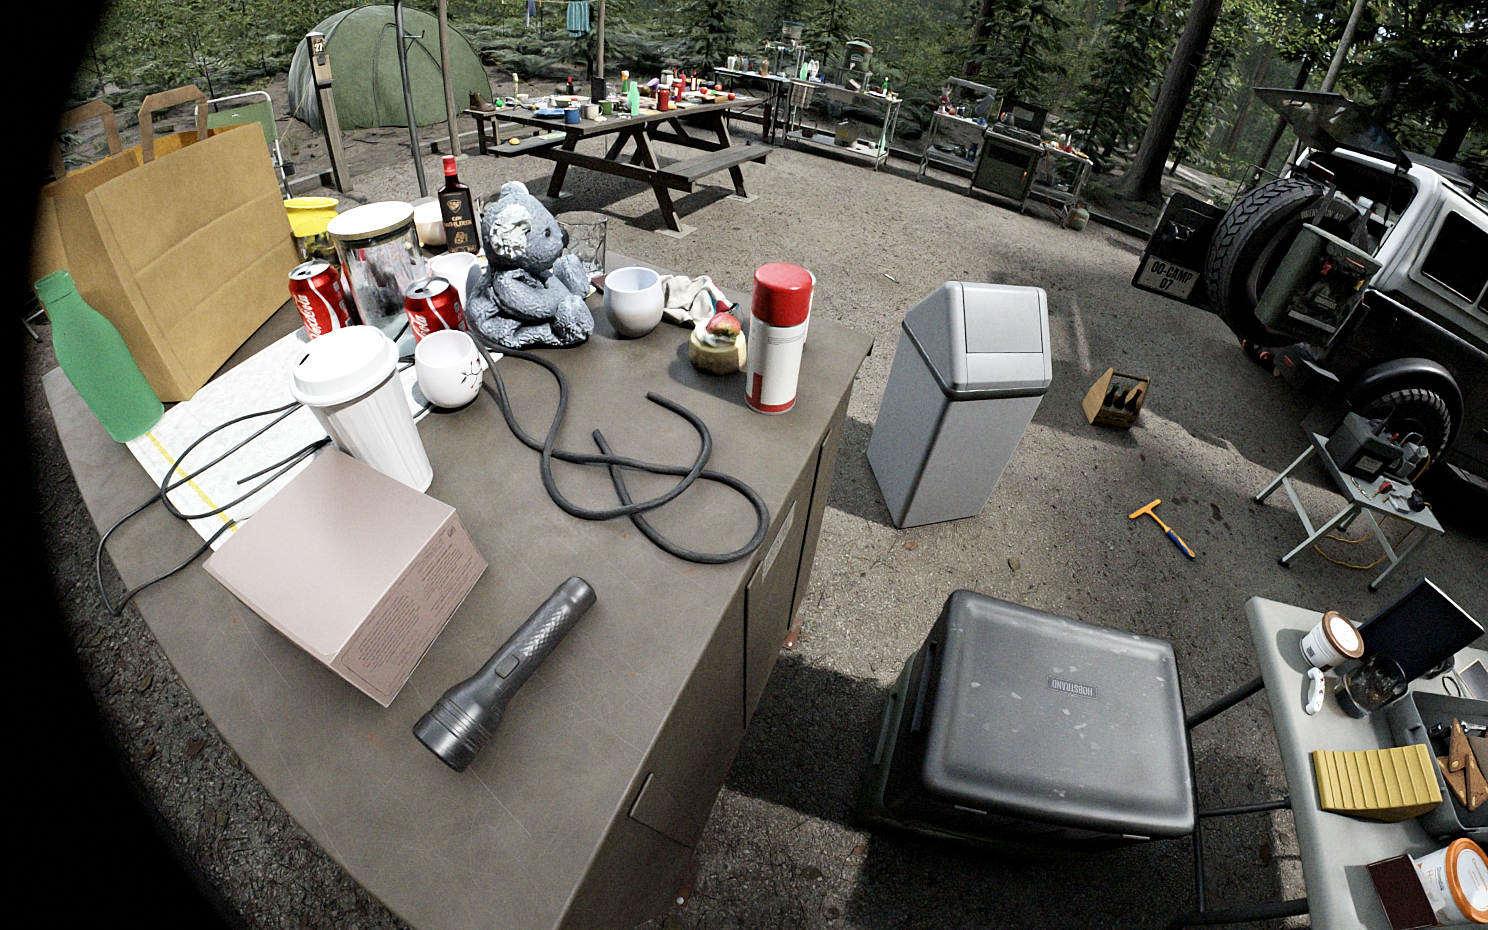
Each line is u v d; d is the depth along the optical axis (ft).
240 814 1.499
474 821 0.685
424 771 0.717
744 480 1.660
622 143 9.975
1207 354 11.702
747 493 1.595
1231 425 9.014
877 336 8.622
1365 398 7.113
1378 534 6.055
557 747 0.869
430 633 0.929
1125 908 2.618
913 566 5.058
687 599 1.267
